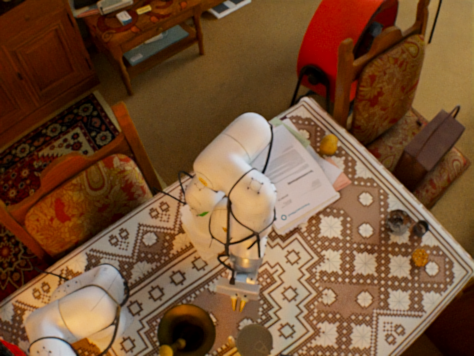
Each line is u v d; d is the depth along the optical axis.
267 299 1.072
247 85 2.424
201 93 2.403
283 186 1.197
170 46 2.424
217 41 2.621
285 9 2.774
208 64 2.519
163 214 1.200
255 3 2.813
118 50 2.088
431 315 1.021
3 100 2.050
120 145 1.178
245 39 2.623
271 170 1.227
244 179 0.719
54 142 2.261
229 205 0.777
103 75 2.509
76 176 1.100
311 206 1.185
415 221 1.167
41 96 2.231
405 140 1.632
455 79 2.441
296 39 2.615
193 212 0.979
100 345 1.007
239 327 1.036
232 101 2.367
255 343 0.936
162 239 1.163
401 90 1.474
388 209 1.189
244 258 0.918
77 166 1.122
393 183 1.226
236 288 0.853
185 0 2.117
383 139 1.637
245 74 2.468
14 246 1.945
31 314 0.623
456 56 2.549
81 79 2.368
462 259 1.100
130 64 2.362
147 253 1.143
